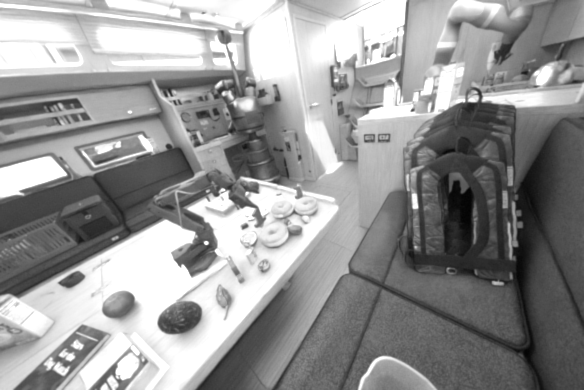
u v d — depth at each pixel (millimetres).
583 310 333
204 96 2367
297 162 2428
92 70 1282
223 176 466
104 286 517
